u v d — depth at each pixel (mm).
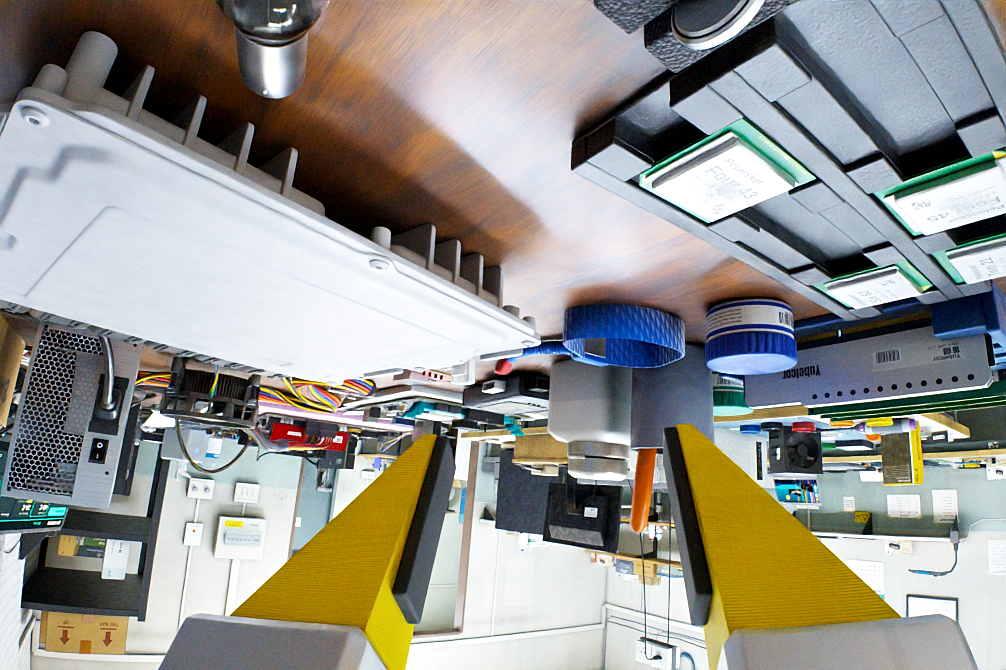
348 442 972
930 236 166
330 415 835
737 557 60
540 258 235
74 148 112
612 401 374
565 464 2308
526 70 130
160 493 2362
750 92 115
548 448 2403
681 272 238
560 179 175
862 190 147
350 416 854
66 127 106
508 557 4580
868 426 1489
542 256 233
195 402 492
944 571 2753
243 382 526
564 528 2320
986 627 2704
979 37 89
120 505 2996
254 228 146
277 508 3551
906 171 144
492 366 451
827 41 108
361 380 528
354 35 121
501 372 415
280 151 170
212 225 144
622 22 99
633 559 4584
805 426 1571
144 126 113
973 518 2934
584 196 184
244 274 175
